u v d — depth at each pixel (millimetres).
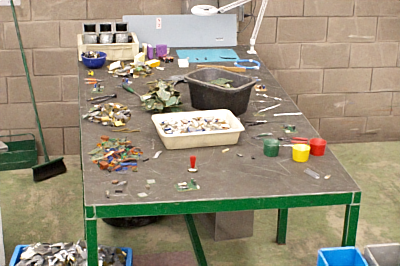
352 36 5845
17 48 5464
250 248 4640
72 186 5338
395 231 4867
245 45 5473
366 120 6138
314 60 5869
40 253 3643
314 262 4508
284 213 4612
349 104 6056
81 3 5421
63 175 5494
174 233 4783
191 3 5335
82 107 4248
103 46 5001
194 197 3292
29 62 5516
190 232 4300
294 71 5874
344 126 6119
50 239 4665
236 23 5449
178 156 3679
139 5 5494
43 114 5675
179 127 3824
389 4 5799
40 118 5683
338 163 3653
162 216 4981
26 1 5349
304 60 5855
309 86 5941
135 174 3484
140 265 4421
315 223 4945
